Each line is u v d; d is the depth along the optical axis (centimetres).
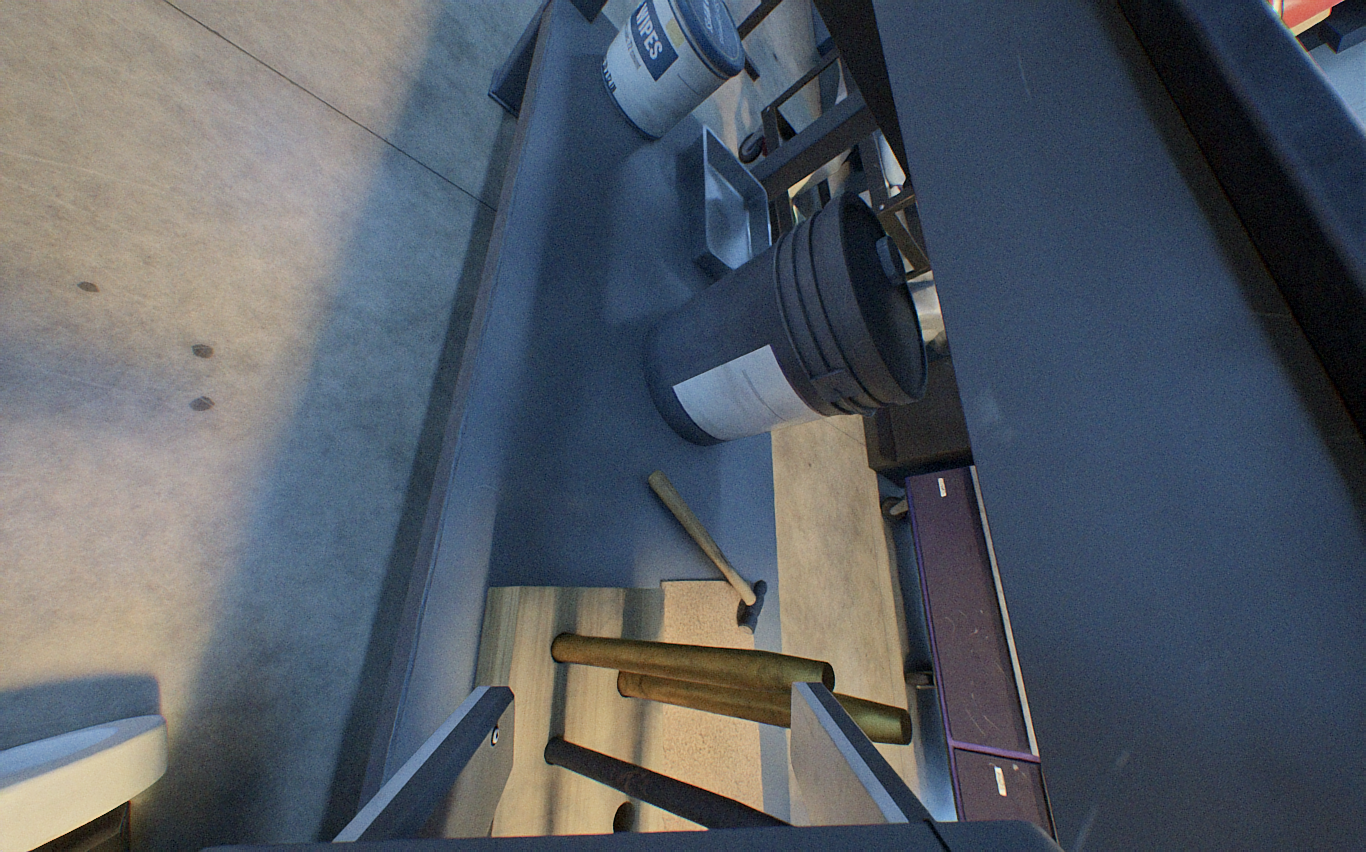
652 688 46.8
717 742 68.6
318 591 60.2
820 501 174.4
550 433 60.1
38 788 32.2
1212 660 10.5
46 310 49.2
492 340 57.1
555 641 46.0
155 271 56.0
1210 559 10.9
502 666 43.5
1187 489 11.5
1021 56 17.9
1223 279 12.2
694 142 104.0
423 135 87.1
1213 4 11.5
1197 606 10.9
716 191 110.4
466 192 91.1
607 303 73.9
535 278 64.3
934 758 197.1
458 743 8.3
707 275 98.9
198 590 52.5
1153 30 14.0
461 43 99.0
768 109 178.2
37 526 45.6
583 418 64.8
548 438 59.7
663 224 91.0
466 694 45.7
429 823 6.7
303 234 68.6
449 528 48.2
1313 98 9.8
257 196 65.5
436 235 84.3
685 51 77.7
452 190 88.9
